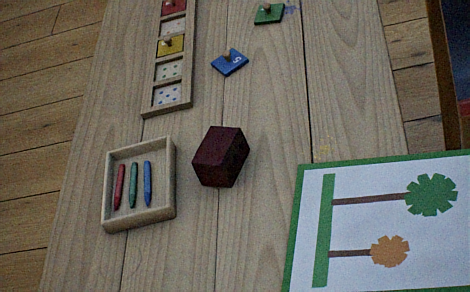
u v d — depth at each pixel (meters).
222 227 1.011
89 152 1.215
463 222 0.886
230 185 1.053
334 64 1.177
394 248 0.894
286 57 1.227
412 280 0.853
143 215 1.042
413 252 0.881
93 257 1.046
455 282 0.831
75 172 1.190
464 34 0.911
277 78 1.196
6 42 2.594
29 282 1.731
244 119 1.152
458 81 0.951
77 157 1.215
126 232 1.062
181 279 0.969
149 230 1.050
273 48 1.255
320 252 0.926
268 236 0.975
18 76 2.402
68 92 2.239
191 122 1.187
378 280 0.869
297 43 1.244
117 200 1.092
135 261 1.016
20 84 2.363
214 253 0.983
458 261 0.850
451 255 0.859
